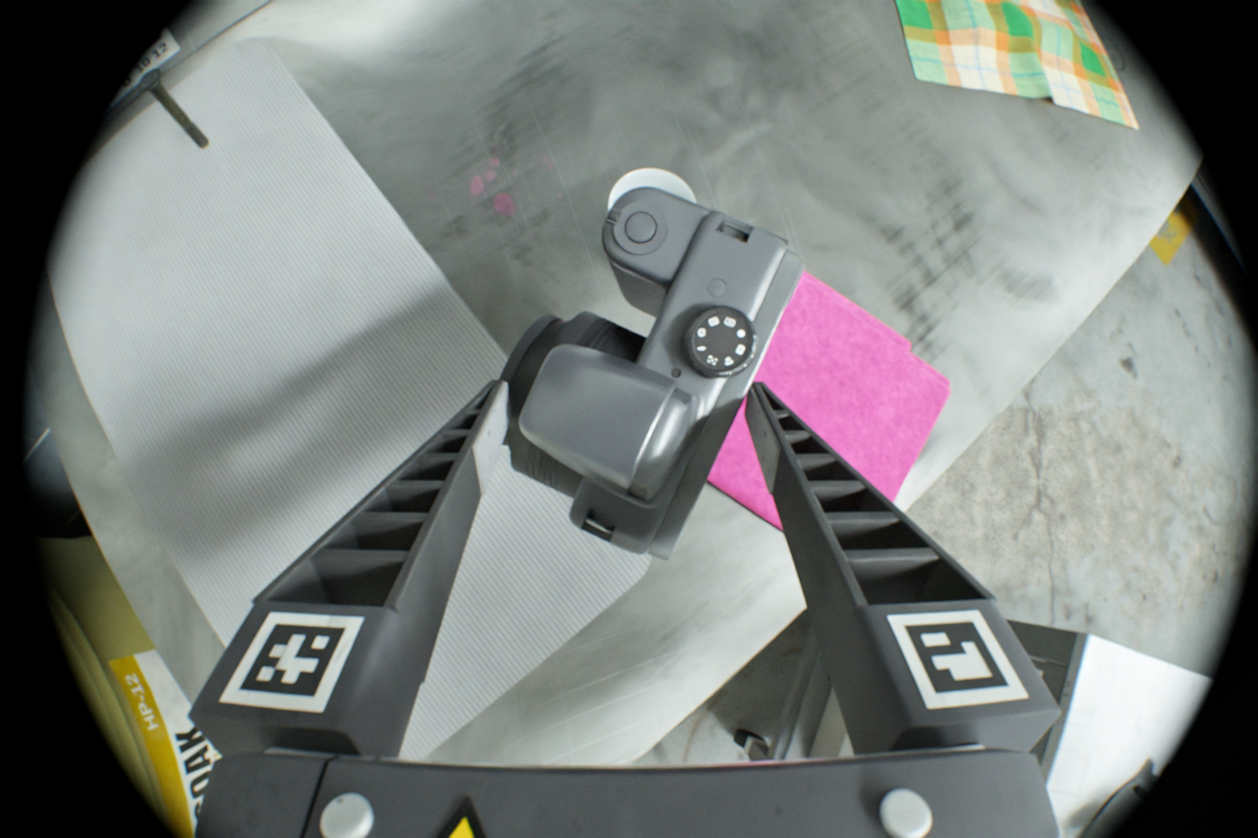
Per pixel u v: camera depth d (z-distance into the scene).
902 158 0.411
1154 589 1.340
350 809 0.054
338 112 0.369
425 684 0.307
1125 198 0.436
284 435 0.323
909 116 0.421
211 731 0.071
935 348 0.384
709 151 0.393
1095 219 0.426
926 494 1.314
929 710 0.073
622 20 0.408
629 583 0.330
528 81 0.389
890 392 0.364
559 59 0.395
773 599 0.340
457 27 0.392
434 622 0.105
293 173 0.354
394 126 0.372
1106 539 1.348
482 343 0.346
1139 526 1.367
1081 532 1.343
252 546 0.310
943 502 1.315
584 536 0.332
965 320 0.391
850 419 0.358
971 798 0.057
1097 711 0.451
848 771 0.060
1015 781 0.058
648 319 0.365
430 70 0.383
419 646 0.097
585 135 0.385
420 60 0.384
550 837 0.054
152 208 0.339
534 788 0.058
